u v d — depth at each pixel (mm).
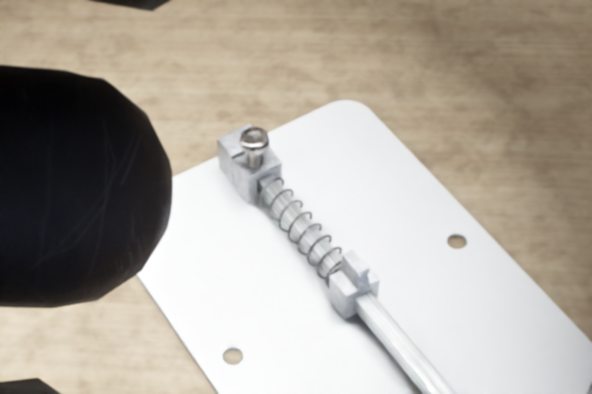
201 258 289
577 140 301
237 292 282
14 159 106
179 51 334
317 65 325
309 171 302
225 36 335
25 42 342
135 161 111
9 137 106
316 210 294
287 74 324
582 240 283
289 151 306
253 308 279
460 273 279
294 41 332
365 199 295
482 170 298
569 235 284
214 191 301
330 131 309
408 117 311
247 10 341
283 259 287
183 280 286
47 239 108
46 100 109
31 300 115
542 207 290
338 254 276
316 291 280
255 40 333
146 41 337
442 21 330
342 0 339
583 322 270
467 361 265
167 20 342
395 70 321
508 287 276
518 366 263
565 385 259
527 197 292
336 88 319
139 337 279
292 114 316
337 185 298
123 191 109
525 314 271
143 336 279
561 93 311
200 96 323
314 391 265
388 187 296
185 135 315
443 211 290
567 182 293
